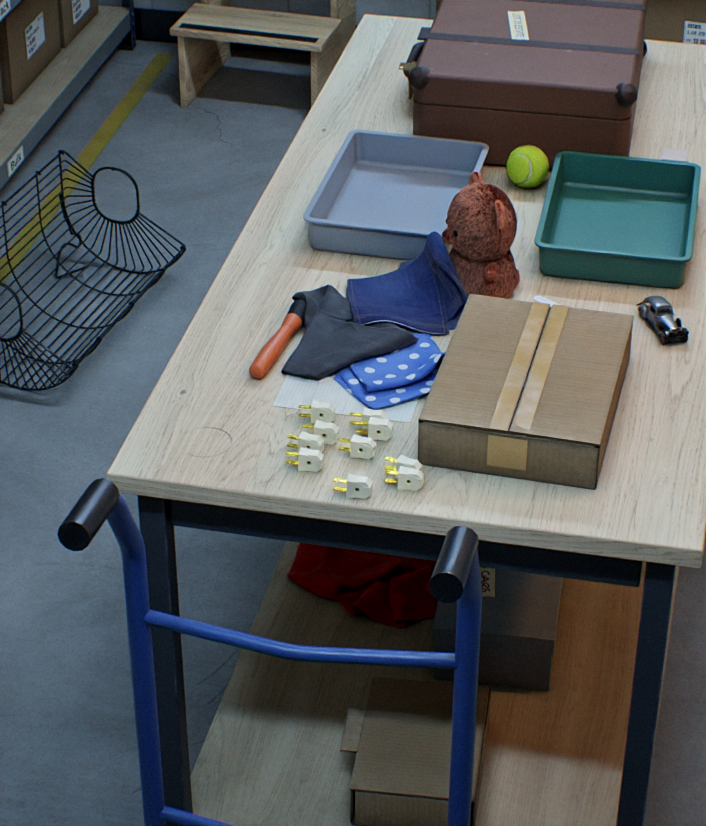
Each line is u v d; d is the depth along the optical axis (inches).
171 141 202.03
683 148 123.90
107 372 164.86
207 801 110.72
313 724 116.15
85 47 210.90
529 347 98.62
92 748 126.74
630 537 89.87
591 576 92.52
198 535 146.00
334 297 106.06
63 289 174.04
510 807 110.34
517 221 106.02
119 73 216.61
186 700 130.72
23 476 152.24
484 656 117.98
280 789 111.56
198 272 179.08
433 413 93.65
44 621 137.53
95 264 180.35
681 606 139.01
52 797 122.93
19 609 138.62
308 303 105.12
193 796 111.04
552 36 123.94
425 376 100.96
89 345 168.47
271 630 123.42
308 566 128.71
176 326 171.11
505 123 119.59
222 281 109.52
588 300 107.84
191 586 140.92
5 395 161.88
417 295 107.24
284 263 111.23
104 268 179.72
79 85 206.03
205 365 102.18
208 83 214.24
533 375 96.43
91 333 168.84
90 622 137.48
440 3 128.71
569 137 119.32
